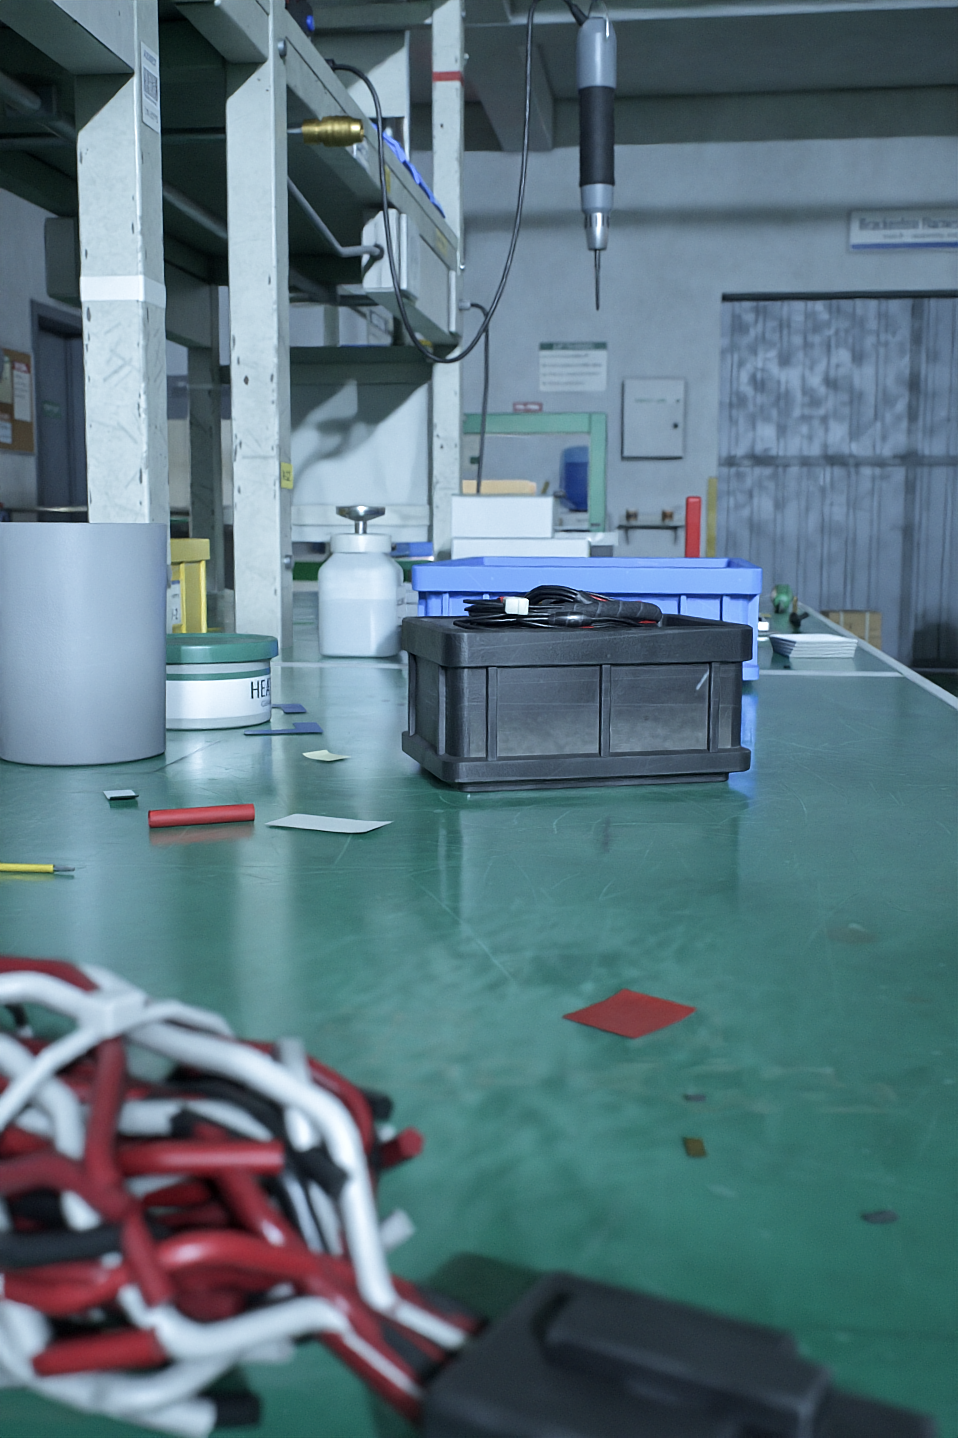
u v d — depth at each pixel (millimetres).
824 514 9265
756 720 769
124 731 620
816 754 654
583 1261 202
